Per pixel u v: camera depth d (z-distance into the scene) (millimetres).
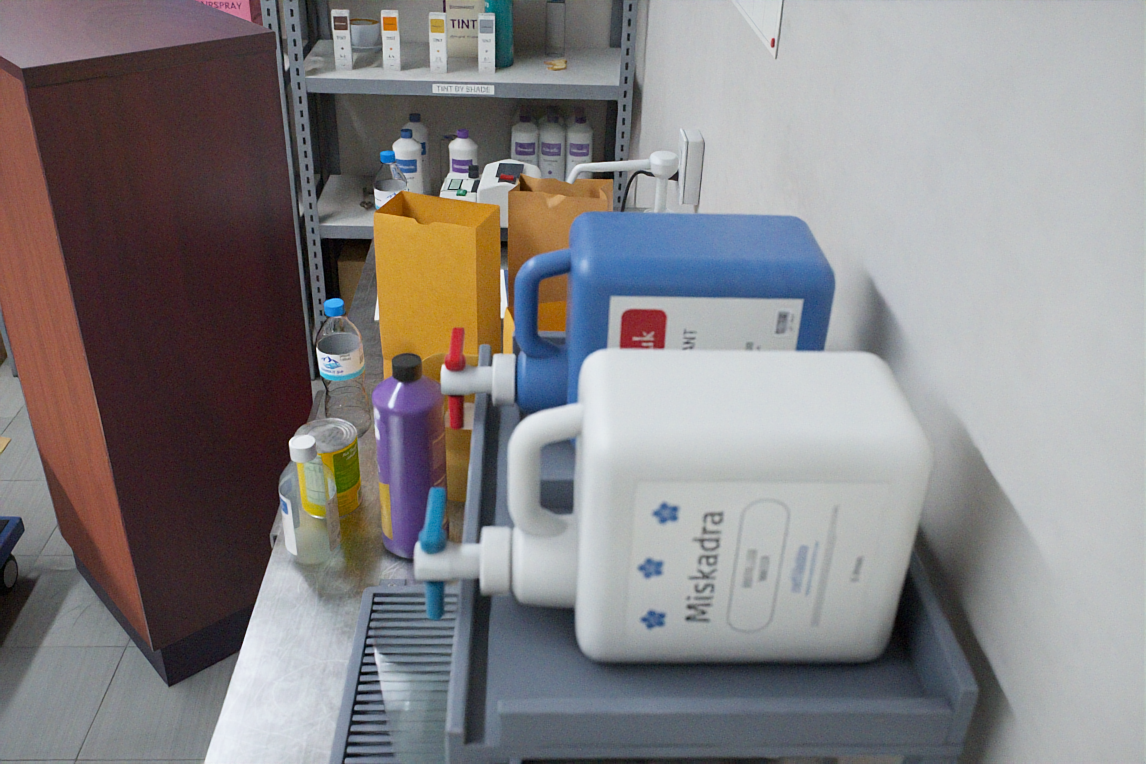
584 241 898
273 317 2082
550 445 970
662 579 691
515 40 3285
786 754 692
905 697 726
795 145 1262
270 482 2239
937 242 821
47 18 1872
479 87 2922
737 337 889
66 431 2139
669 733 678
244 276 2002
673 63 2340
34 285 1954
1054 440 636
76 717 2203
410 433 1201
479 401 1003
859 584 699
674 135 2310
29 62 1629
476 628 768
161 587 2156
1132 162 558
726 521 669
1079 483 607
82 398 1965
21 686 2268
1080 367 607
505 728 671
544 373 949
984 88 740
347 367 1438
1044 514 647
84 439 2053
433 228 1468
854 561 689
